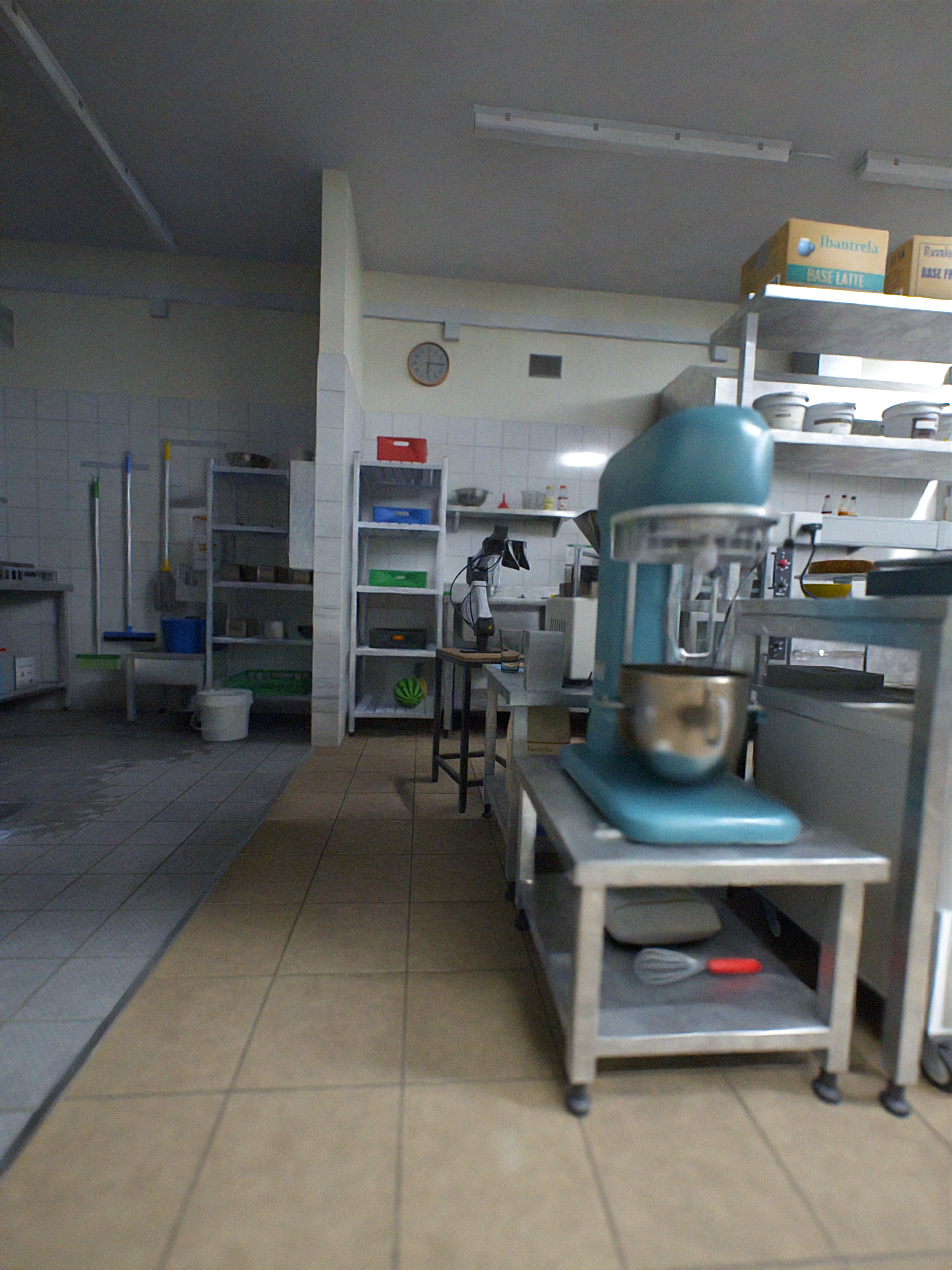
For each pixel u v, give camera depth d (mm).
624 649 1268
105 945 1342
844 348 1623
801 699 1301
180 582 3914
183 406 3825
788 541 1042
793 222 1390
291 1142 875
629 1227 773
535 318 3955
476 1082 997
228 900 1558
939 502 4352
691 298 4070
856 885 948
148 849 1847
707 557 1078
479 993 1224
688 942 1206
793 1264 737
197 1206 779
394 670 4094
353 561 3359
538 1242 750
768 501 4243
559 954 1149
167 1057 1026
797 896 1317
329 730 3190
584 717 4250
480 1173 838
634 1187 826
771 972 1116
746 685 1023
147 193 3196
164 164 2974
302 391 3896
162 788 2423
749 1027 966
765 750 1440
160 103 2603
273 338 3852
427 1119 922
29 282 3653
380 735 3502
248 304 3784
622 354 4071
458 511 3798
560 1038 1105
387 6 2140
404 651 3431
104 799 2271
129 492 3800
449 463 4012
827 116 2544
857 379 3698
